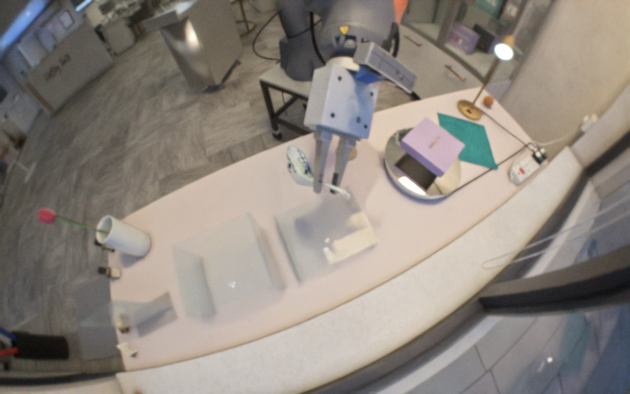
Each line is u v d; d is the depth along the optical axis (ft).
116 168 4.613
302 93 2.887
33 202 4.492
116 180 4.429
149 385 1.158
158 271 1.672
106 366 2.503
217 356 1.317
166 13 2.794
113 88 6.918
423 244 1.693
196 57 4.252
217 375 1.251
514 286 1.027
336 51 0.800
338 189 1.015
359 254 1.692
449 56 3.229
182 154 4.577
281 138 4.471
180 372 1.241
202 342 1.419
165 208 1.947
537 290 0.774
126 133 5.209
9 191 5.227
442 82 3.741
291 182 1.997
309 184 1.083
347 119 0.895
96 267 3.432
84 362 2.434
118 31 7.969
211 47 4.330
